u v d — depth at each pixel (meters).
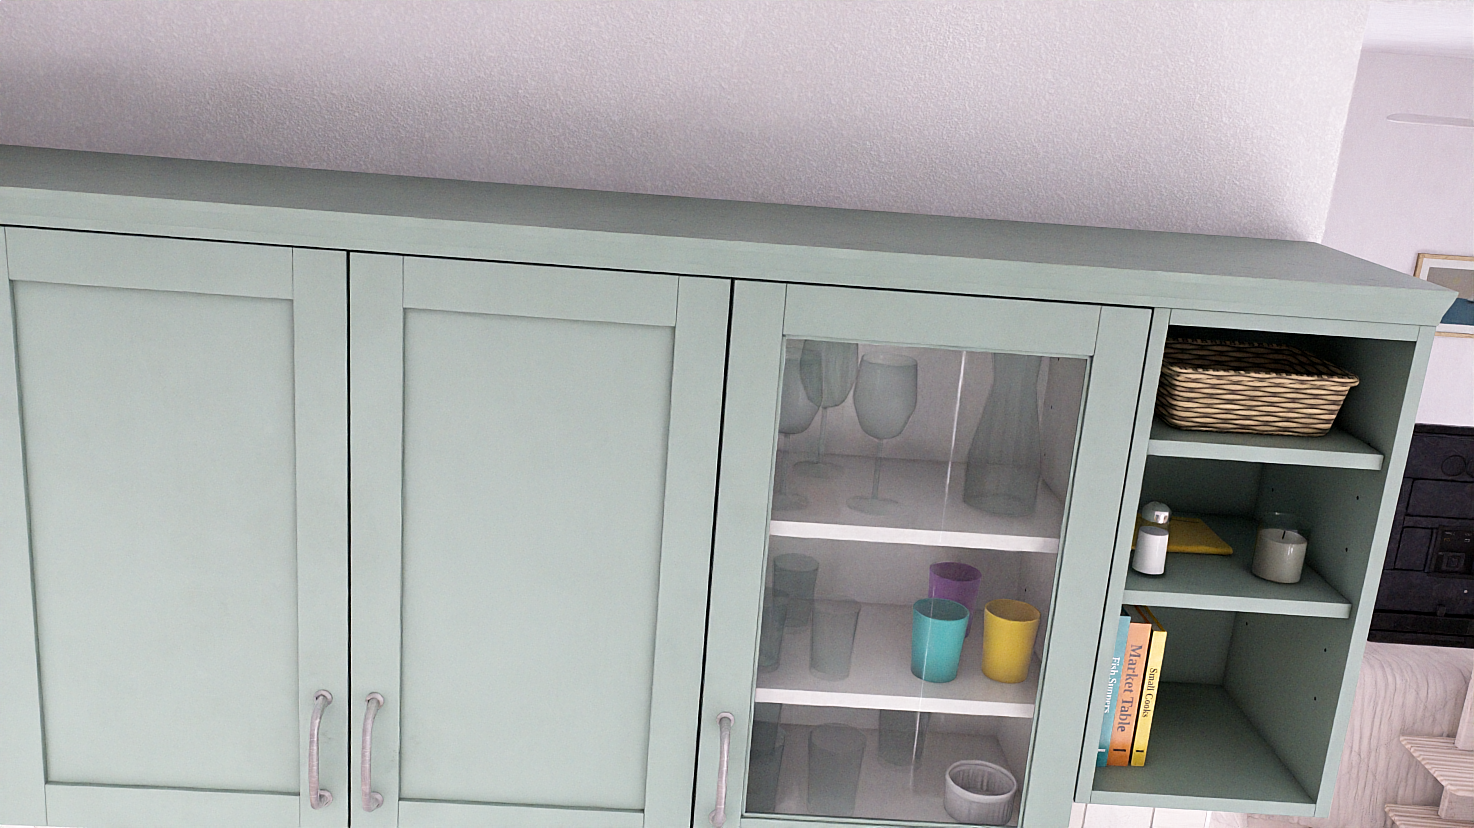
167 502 1.477
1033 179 1.727
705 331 1.431
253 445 1.461
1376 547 1.521
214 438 1.458
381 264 1.403
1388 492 1.503
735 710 1.555
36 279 1.399
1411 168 5.532
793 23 1.666
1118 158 1.722
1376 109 5.463
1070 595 1.526
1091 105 1.703
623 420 1.464
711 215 1.558
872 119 1.701
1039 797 1.597
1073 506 1.497
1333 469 1.620
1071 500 1.496
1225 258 1.534
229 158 1.694
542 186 1.698
